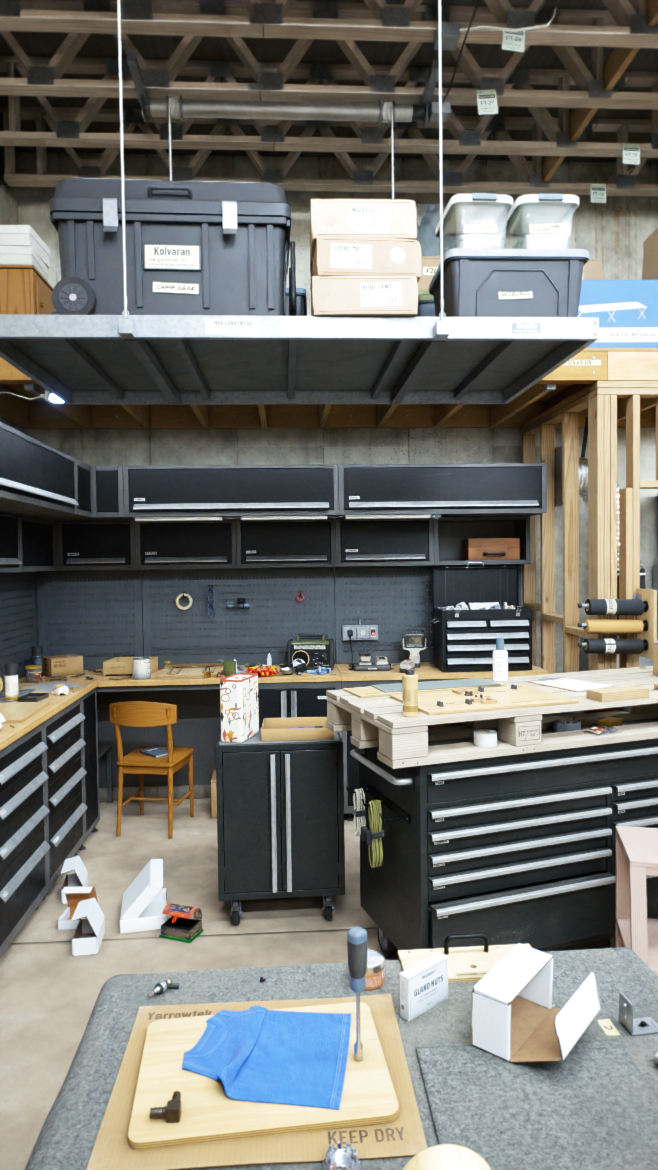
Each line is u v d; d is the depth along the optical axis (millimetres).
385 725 2631
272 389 3831
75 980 2981
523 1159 1077
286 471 4635
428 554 5032
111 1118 1168
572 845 2867
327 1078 1232
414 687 2656
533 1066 1274
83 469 4417
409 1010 1410
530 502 4711
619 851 2811
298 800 3393
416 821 2675
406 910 2779
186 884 3857
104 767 5209
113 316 2691
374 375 3570
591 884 2825
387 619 5306
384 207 2716
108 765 5174
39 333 2678
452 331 2764
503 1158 1079
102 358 3210
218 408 5149
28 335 2676
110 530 4904
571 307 2841
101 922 3300
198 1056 1290
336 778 3405
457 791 2693
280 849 3394
